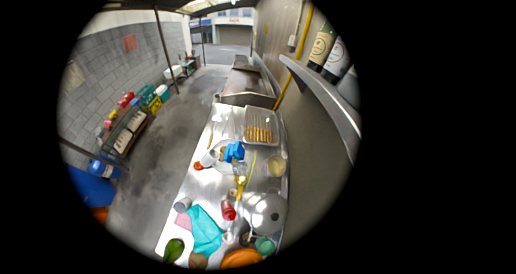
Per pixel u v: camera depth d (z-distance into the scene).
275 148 0.486
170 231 0.207
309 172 0.197
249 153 0.496
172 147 1.417
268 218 0.167
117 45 0.981
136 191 0.858
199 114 1.858
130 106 1.229
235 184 0.369
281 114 0.581
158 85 2.748
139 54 1.641
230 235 0.195
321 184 0.116
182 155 1.322
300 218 0.110
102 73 0.922
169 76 2.314
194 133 1.578
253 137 0.552
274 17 0.524
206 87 2.504
